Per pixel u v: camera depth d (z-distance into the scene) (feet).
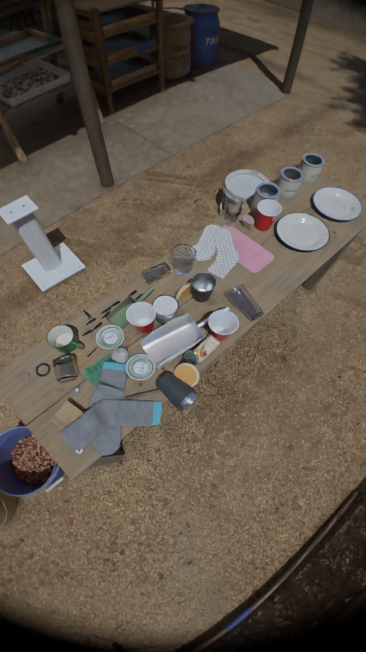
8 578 4.540
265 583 4.581
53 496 5.177
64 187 8.356
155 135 9.347
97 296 6.906
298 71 11.406
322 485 5.267
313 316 6.718
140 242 7.560
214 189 8.348
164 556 4.773
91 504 5.135
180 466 5.427
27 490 4.470
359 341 6.467
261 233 4.497
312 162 4.875
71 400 3.462
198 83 10.769
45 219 7.857
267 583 4.580
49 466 4.925
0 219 7.868
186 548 4.843
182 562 4.745
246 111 9.979
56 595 4.457
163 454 5.514
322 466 5.410
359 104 10.444
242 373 6.167
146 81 10.824
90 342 3.761
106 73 8.626
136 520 5.034
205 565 4.724
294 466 5.409
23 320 6.643
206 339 3.512
